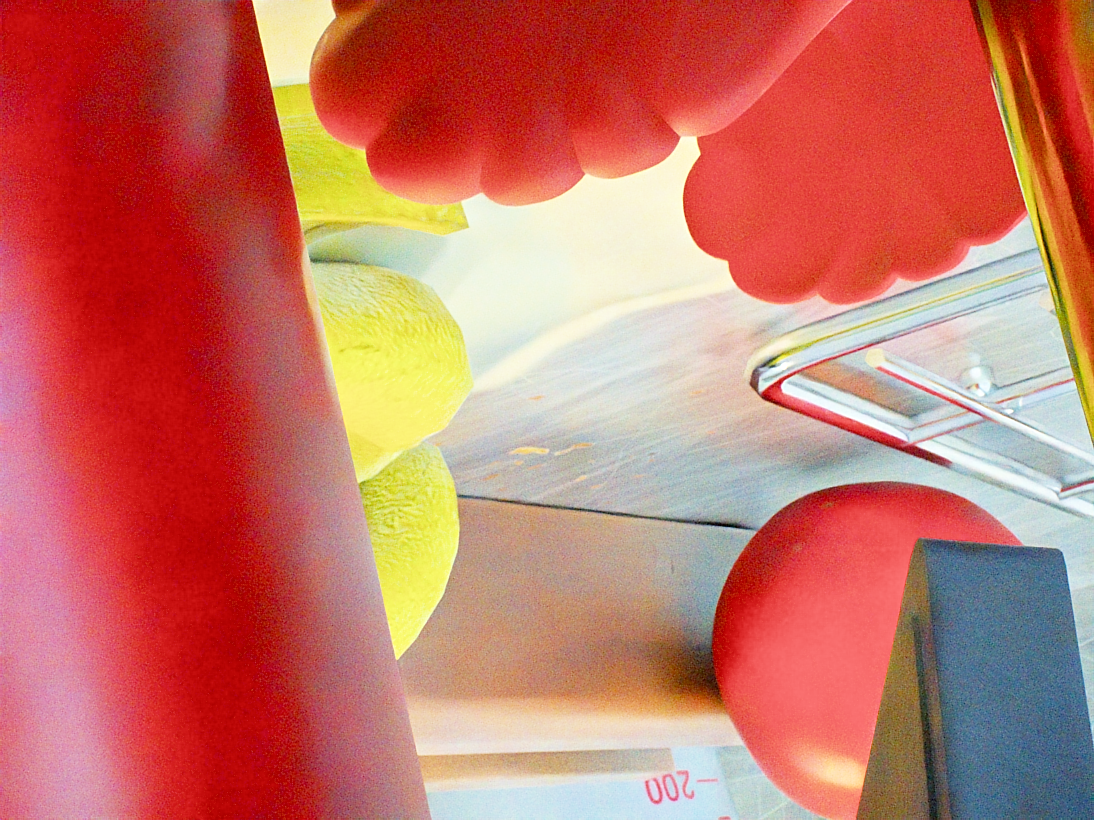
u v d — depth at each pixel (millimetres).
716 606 513
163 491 152
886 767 83
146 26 163
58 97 157
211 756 149
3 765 143
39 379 150
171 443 154
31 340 151
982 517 498
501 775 514
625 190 324
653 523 520
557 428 434
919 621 80
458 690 443
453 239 327
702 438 466
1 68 155
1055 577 80
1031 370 474
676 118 216
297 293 169
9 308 151
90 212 155
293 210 175
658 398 431
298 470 162
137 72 161
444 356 310
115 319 154
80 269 154
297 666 155
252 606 154
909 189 276
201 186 162
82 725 145
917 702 78
